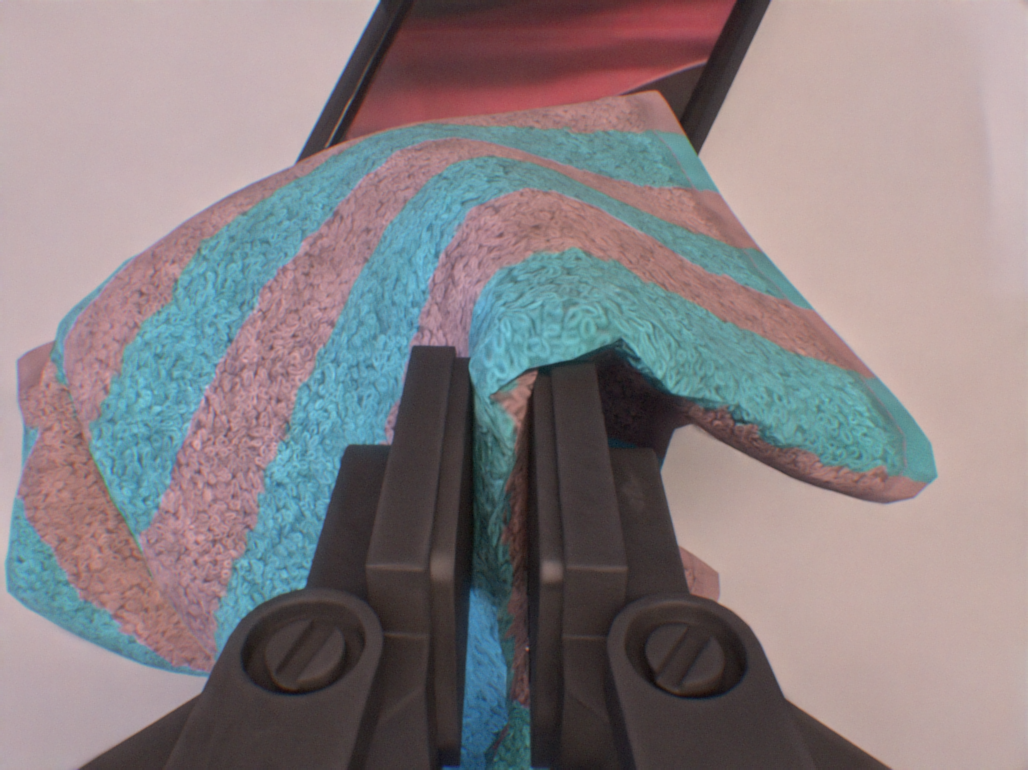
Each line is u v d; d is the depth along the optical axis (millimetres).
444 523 74
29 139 225
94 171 225
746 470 225
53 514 193
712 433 115
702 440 225
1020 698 223
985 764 222
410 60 210
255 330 154
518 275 101
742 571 223
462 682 89
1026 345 230
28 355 208
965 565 225
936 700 223
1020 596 225
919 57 234
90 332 174
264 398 151
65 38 227
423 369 95
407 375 94
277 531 153
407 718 67
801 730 65
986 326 230
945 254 230
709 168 230
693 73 212
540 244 107
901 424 126
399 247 133
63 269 223
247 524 157
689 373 100
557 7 212
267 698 60
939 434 227
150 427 164
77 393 172
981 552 225
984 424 228
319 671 63
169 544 164
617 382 193
